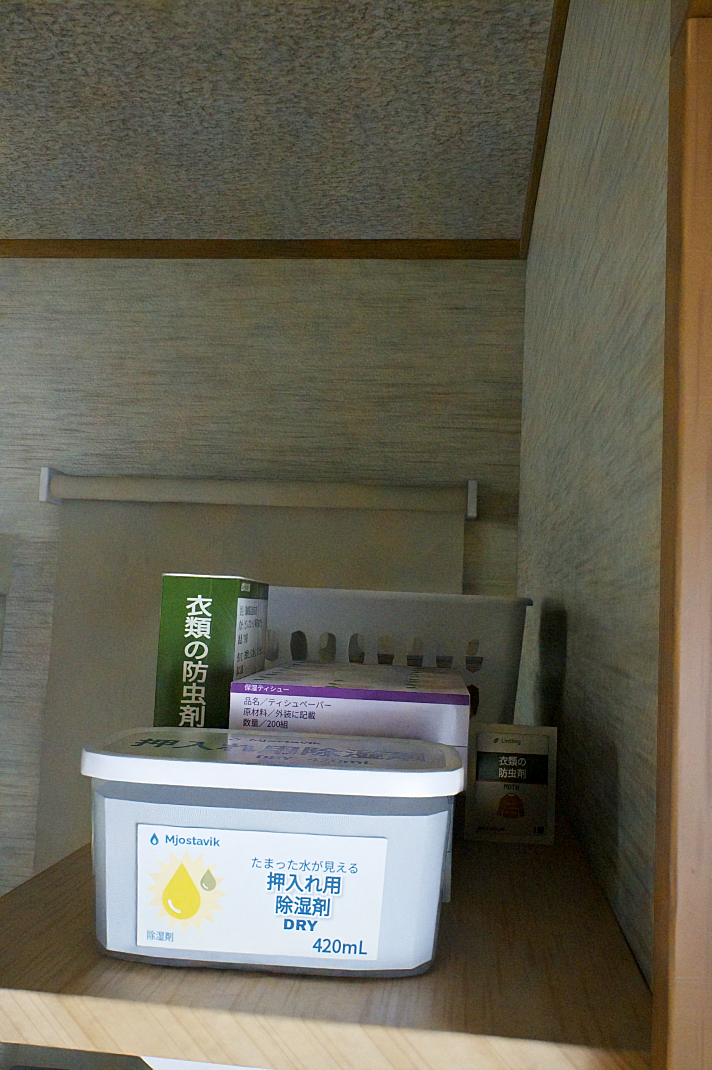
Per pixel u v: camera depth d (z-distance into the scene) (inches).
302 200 53.80
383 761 14.54
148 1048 12.35
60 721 58.01
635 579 16.27
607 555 19.66
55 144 48.44
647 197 16.45
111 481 57.58
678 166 11.68
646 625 15.12
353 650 37.48
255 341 59.69
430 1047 11.95
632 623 16.41
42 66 41.30
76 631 58.49
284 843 13.53
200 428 59.57
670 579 11.28
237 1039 12.23
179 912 13.58
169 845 13.61
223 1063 12.24
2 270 62.11
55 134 47.38
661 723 11.49
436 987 13.38
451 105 42.94
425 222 56.07
